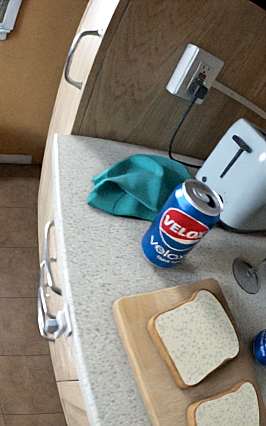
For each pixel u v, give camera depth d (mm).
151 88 415
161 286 307
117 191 380
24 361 880
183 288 297
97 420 173
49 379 869
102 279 283
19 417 683
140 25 292
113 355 227
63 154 409
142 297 268
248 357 256
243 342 271
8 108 1268
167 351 220
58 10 808
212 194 270
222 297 309
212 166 437
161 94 431
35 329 1004
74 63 557
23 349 916
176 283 318
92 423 180
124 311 249
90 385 197
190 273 339
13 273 1138
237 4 239
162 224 278
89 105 420
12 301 1044
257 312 336
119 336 244
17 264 1179
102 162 433
